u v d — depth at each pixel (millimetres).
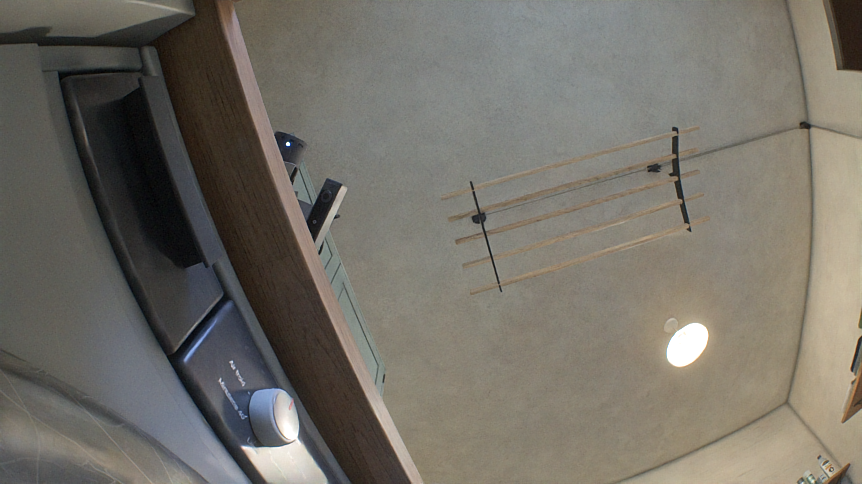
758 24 1610
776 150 1827
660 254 2026
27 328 138
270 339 404
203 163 349
